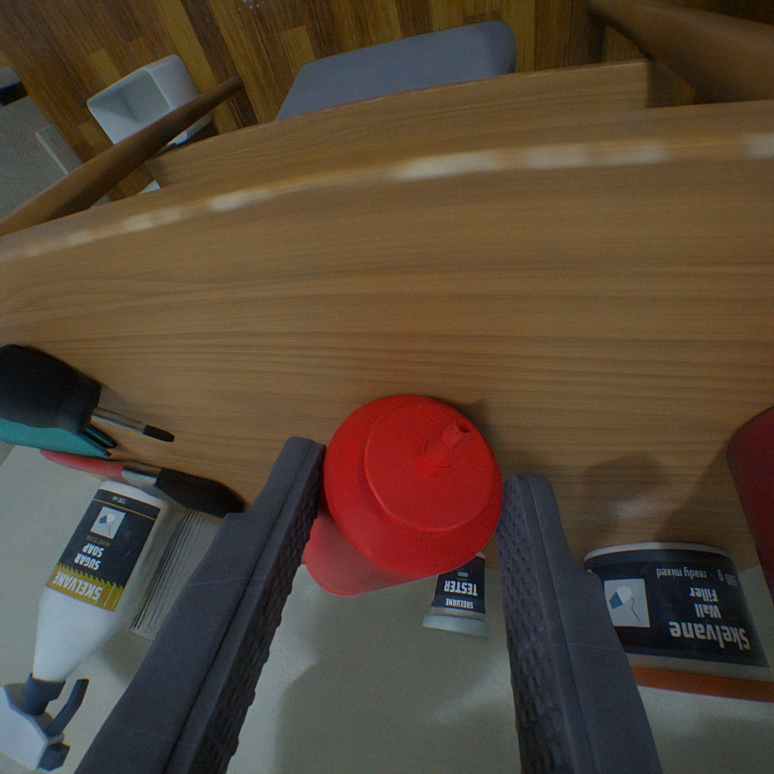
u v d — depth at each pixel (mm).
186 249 93
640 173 58
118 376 163
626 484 151
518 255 77
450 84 326
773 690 148
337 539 103
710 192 57
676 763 232
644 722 51
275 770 284
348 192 73
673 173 56
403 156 69
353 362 118
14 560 485
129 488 380
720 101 181
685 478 138
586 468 145
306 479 95
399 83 402
